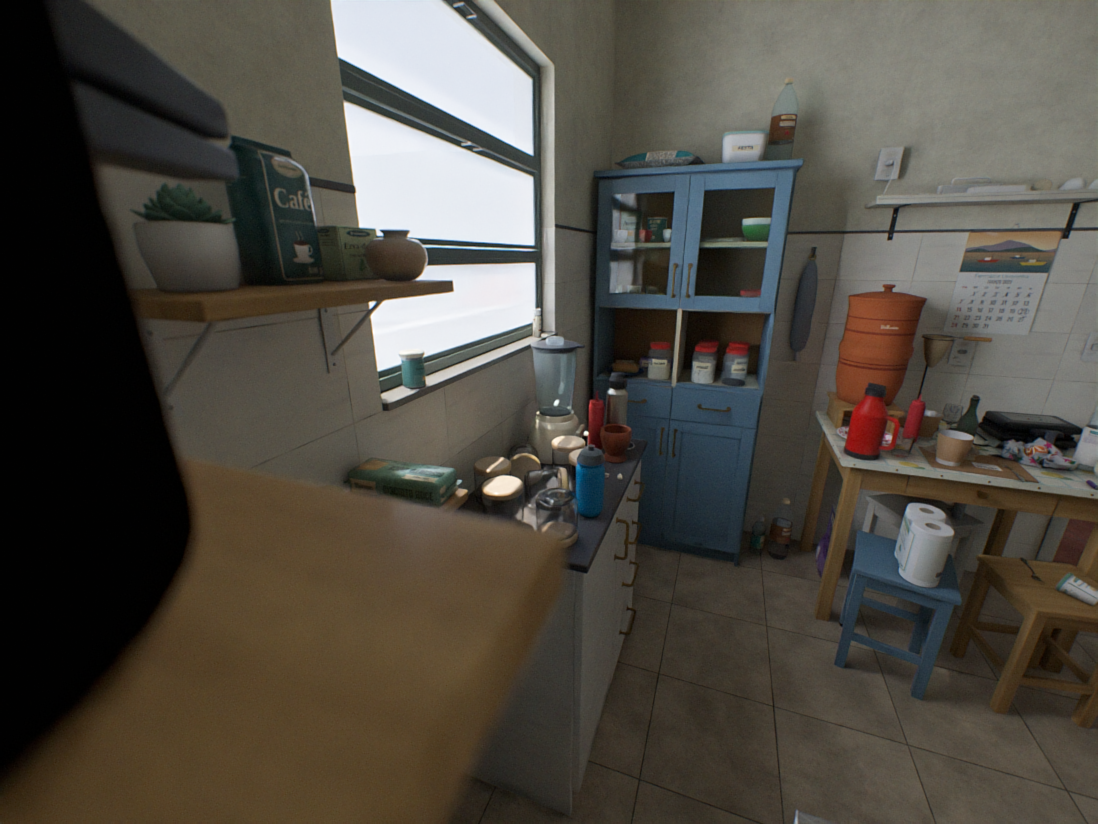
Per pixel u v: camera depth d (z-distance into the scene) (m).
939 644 1.571
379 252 0.662
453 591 0.109
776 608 2.085
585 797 1.353
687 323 2.429
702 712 1.607
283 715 0.079
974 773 1.419
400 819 0.067
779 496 2.550
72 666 0.074
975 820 1.300
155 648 0.093
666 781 1.395
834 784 1.388
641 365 2.486
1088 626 1.455
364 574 0.115
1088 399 1.977
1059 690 1.692
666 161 1.962
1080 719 1.554
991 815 1.312
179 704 0.081
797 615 2.044
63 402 0.075
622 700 1.650
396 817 0.066
